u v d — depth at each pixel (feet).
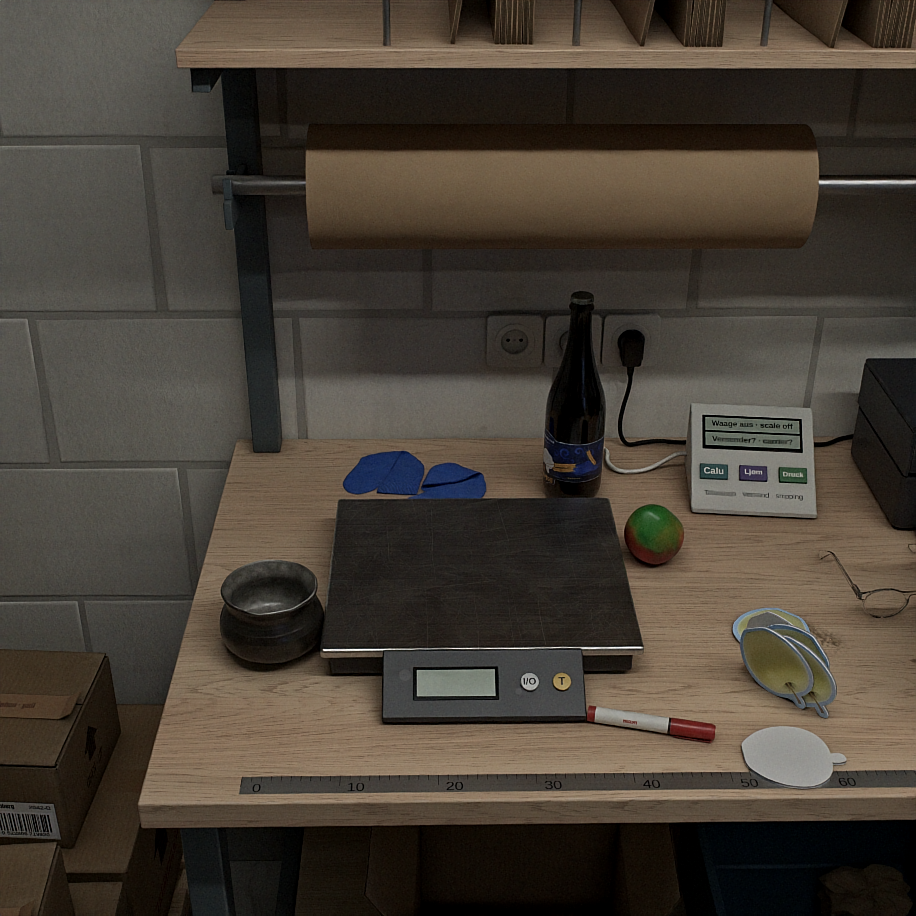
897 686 4.665
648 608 5.073
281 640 4.617
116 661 6.963
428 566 5.044
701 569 5.311
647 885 5.792
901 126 5.578
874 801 4.193
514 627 4.704
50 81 5.411
